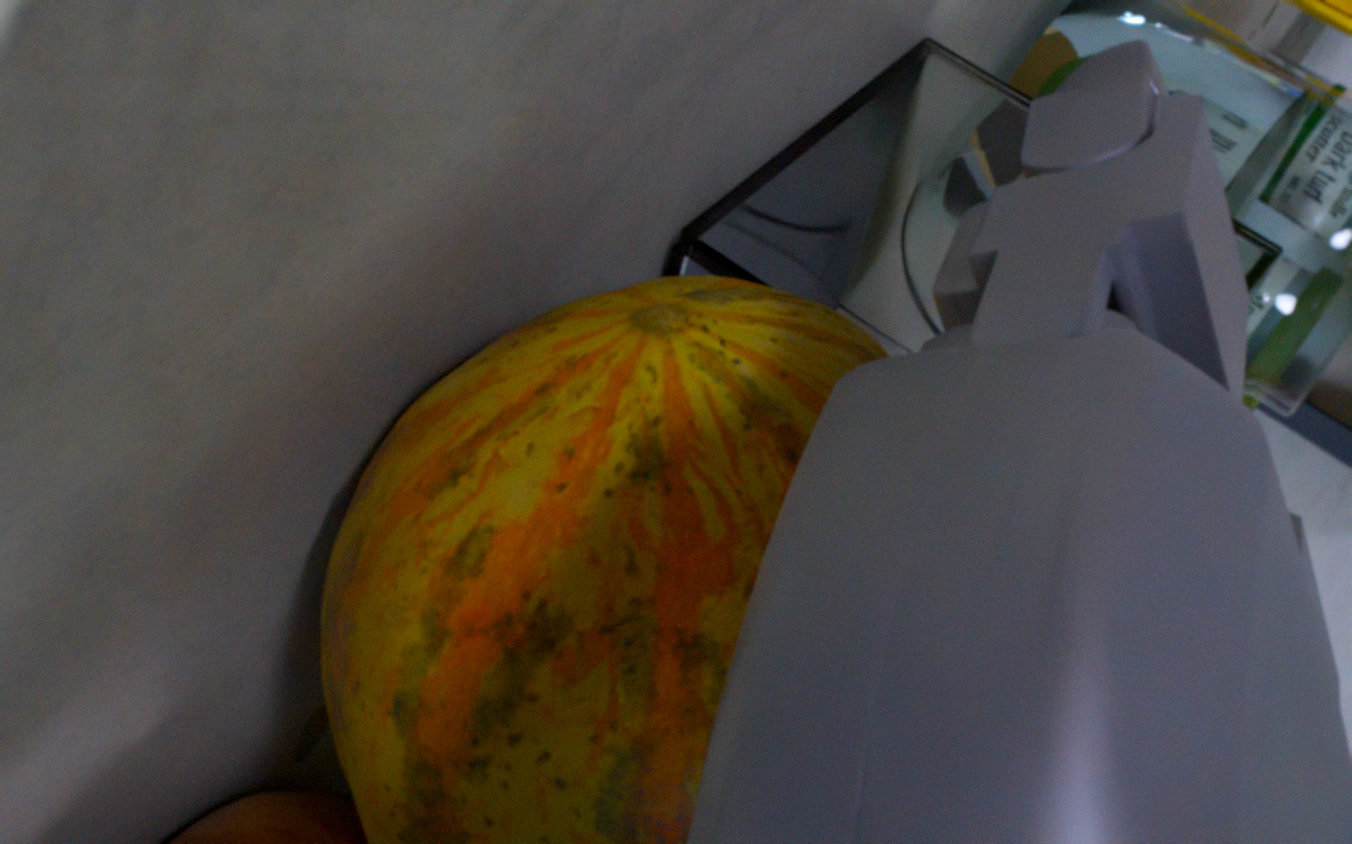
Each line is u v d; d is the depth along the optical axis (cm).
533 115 21.3
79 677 20.3
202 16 15.1
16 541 17.6
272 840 23.9
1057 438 13.0
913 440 13.7
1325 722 14.7
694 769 18.8
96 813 22.9
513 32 19.7
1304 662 14.2
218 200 16.9
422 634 19.5
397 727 19.7
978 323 15.7
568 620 18.9
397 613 19.8
